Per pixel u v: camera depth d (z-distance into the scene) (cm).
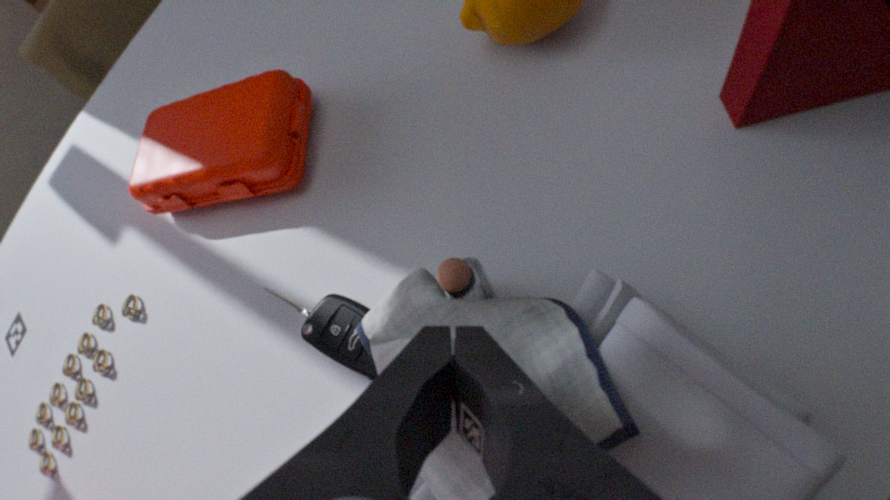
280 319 31.2
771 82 20.9
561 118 28.8
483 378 11.6
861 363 19.1
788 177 23.0
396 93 34.2
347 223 31.9
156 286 36.6
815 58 19.3
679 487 15.5
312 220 33.0
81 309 39.3
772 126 24.1
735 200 23.7
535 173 28.2
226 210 36.4
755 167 23.8
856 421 18.4
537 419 10.0
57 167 49.3
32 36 55.8
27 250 46.3
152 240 38.6
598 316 19.3
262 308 32.0
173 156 33.9
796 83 21.1
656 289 23.7
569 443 9.2
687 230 24.1
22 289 44.4
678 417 15.8
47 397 37.6
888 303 19.4
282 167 31.8
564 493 8.0
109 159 45.4
